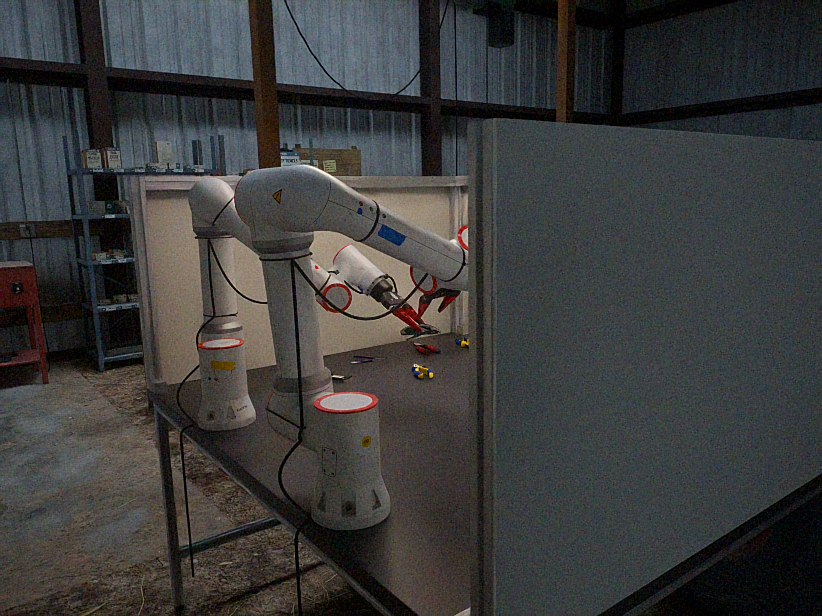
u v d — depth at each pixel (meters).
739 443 1.063
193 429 1.653
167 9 5.765
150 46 5.717
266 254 1.159
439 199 2.596
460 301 2.683
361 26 7.000
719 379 0.994
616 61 9.452
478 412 0.732
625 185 0.790
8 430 3.868
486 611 0.762
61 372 5.179
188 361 2.069
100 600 2.190
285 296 1.168
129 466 3.295
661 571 0.964
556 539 0.800
